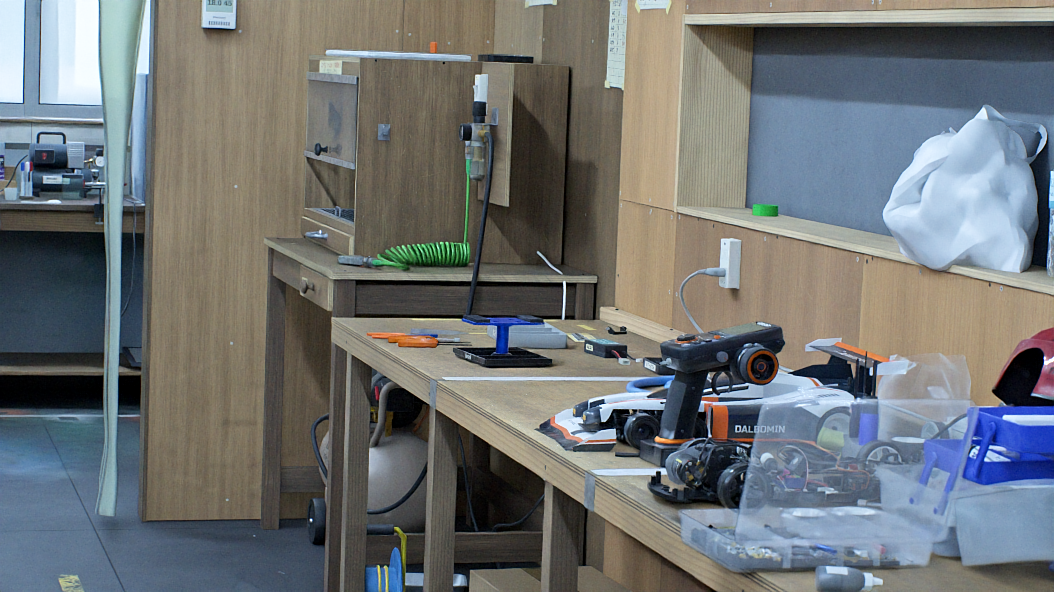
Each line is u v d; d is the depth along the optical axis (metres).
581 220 5.965
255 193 6.662
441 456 4.187
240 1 6.597
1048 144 3.627
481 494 6.705
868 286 3.912
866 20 3.922
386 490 6.030
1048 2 3.333
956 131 3.930
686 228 4.768
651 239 4.976
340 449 5.701
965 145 3.589
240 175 6.646
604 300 5.775
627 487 3.171
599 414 3.509
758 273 4.387
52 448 7.812
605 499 3.208
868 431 3.306
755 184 4.802
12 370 8.582
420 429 6.227
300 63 6.658
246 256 6.674
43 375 9.136
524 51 6.490
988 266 3.558
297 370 6.746
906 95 4.119
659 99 4.937
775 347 3.372
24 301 9.091
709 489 3.085
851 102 4.345
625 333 4.944
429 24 6.743
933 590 2.613
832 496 3.086
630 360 4.521
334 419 5.690
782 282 4.273
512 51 6.608
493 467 6.752
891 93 4.178
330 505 5.709
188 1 6.559
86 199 8.790
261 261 6.687
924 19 3.709
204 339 6.667
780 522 2.894
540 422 3.707
